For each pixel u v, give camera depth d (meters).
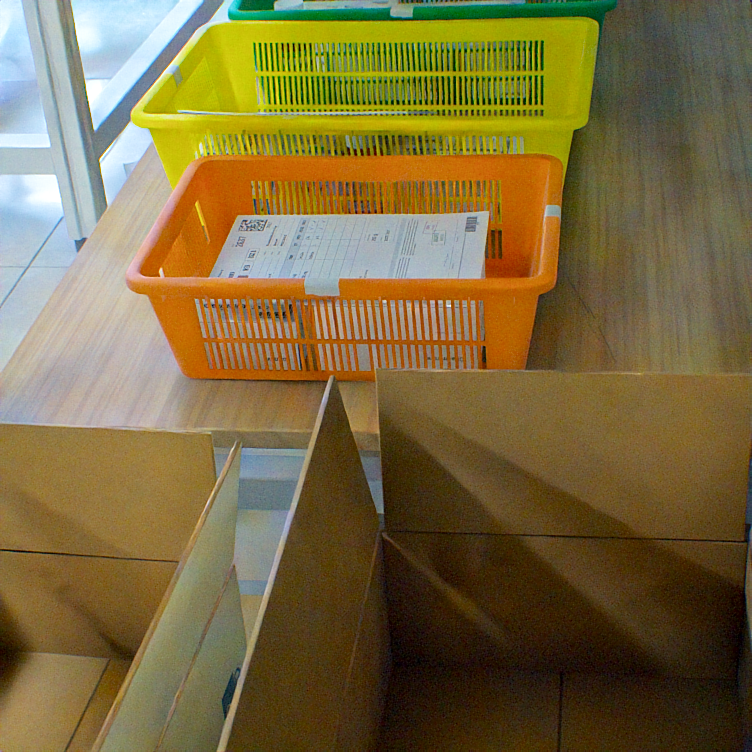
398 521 0.797
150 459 0.794
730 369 1.106
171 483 0.799
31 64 2.308
